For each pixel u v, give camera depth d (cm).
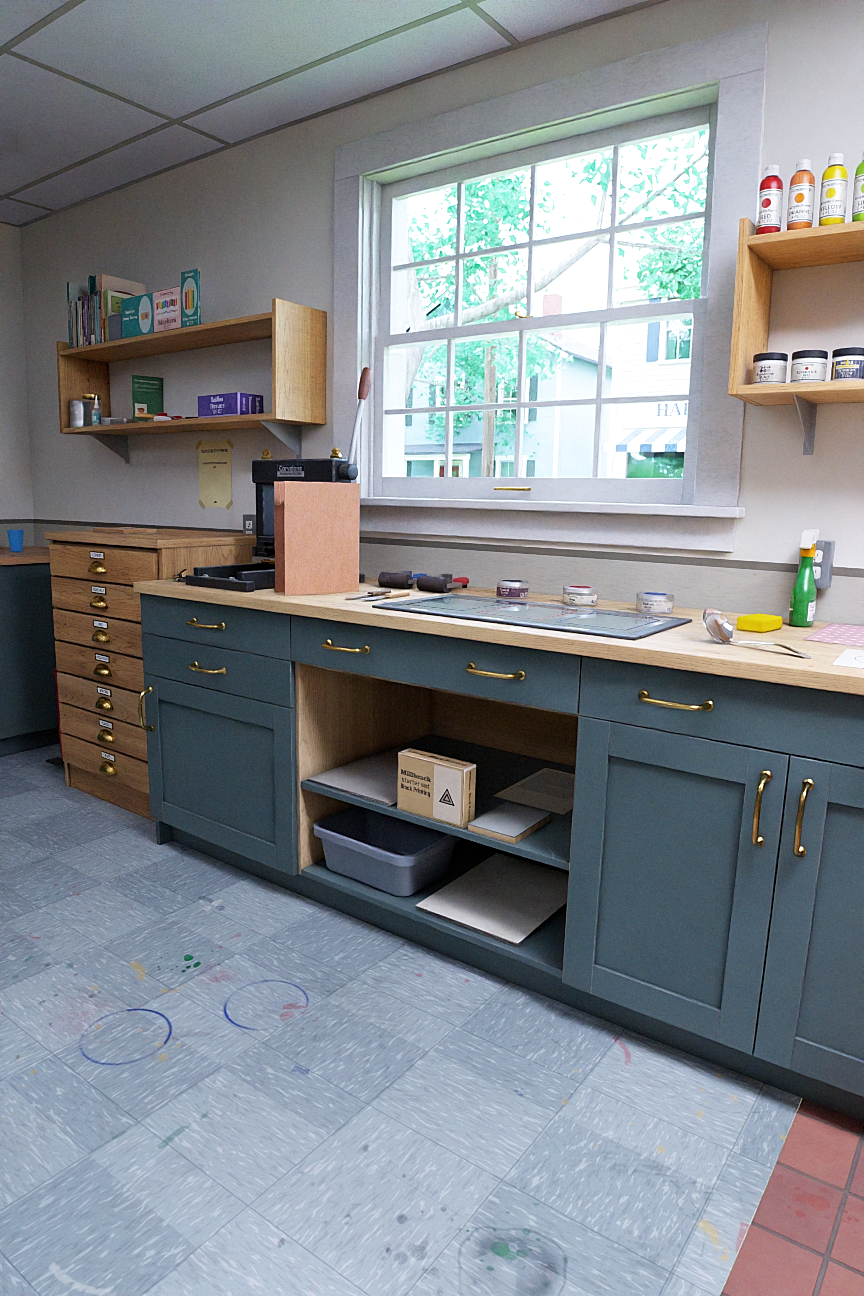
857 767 137.9
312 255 278.3
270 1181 135.9
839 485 191.9
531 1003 188.3
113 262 344.4
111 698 288.6
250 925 220.2
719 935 157.1
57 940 209.1
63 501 391.6
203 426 302.1
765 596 205.6
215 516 326.3
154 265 328.5
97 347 319.3
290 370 267.9
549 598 230.5
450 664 185.7
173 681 248.6
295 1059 167.2
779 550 202.1
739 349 178.7
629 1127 150.0
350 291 268.4
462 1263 121.3
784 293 192.9
